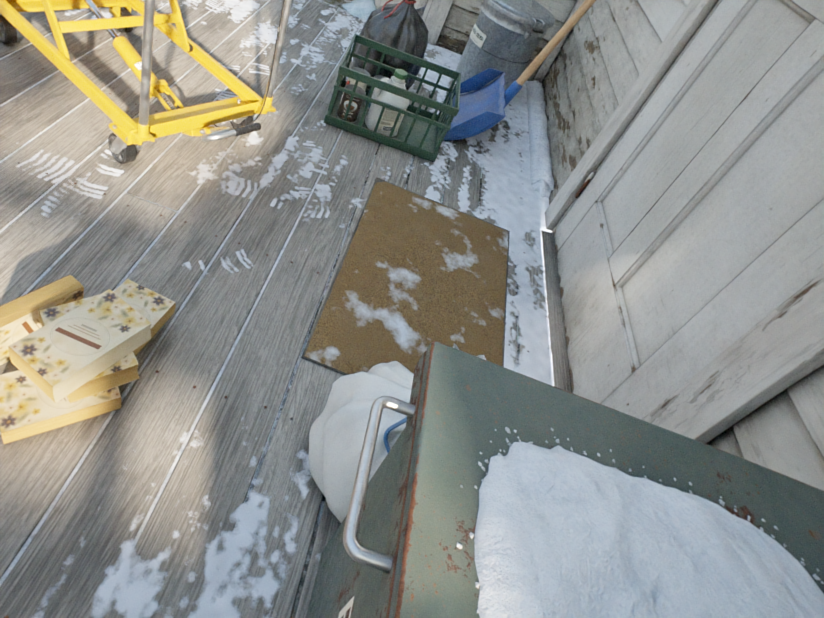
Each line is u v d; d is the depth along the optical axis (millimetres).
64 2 1808
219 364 1160
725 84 1265
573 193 1810
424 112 2214
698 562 462
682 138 1353
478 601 422
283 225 1524
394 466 648
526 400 574
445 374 566
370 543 629
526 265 1728
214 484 991
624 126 1647
